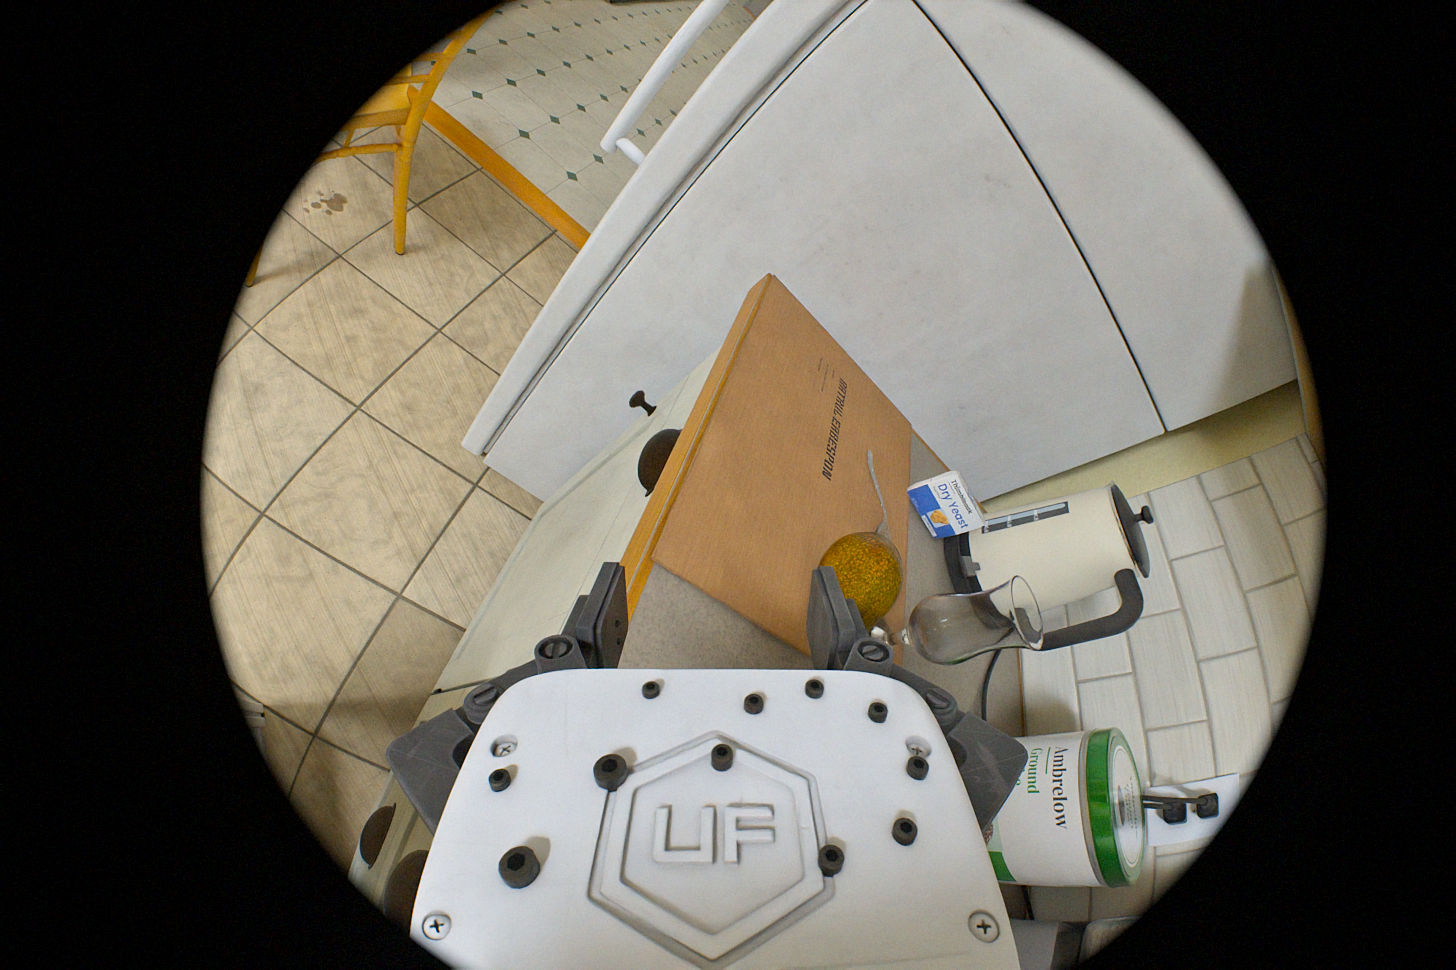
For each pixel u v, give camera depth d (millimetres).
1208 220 449
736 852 73
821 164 519
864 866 72
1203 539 613
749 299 577
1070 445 736
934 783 88
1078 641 538
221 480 759
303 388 925
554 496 1044
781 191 551
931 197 520
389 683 879
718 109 494
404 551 981
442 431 1120
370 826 548
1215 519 614
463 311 1256
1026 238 528
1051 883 380
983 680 615
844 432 573
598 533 578
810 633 182
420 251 1215
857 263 599
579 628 139
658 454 516
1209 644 539
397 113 808
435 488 1069
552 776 83
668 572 341
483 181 1434
